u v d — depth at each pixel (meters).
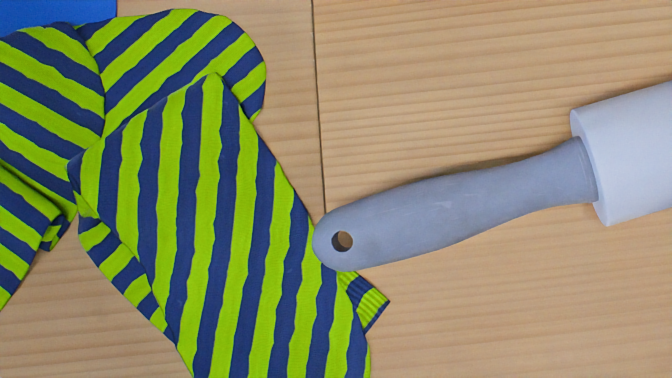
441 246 0.356
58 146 0.382
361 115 0.398
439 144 0.395
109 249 0.378
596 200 0.361
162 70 0.400
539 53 0.405
